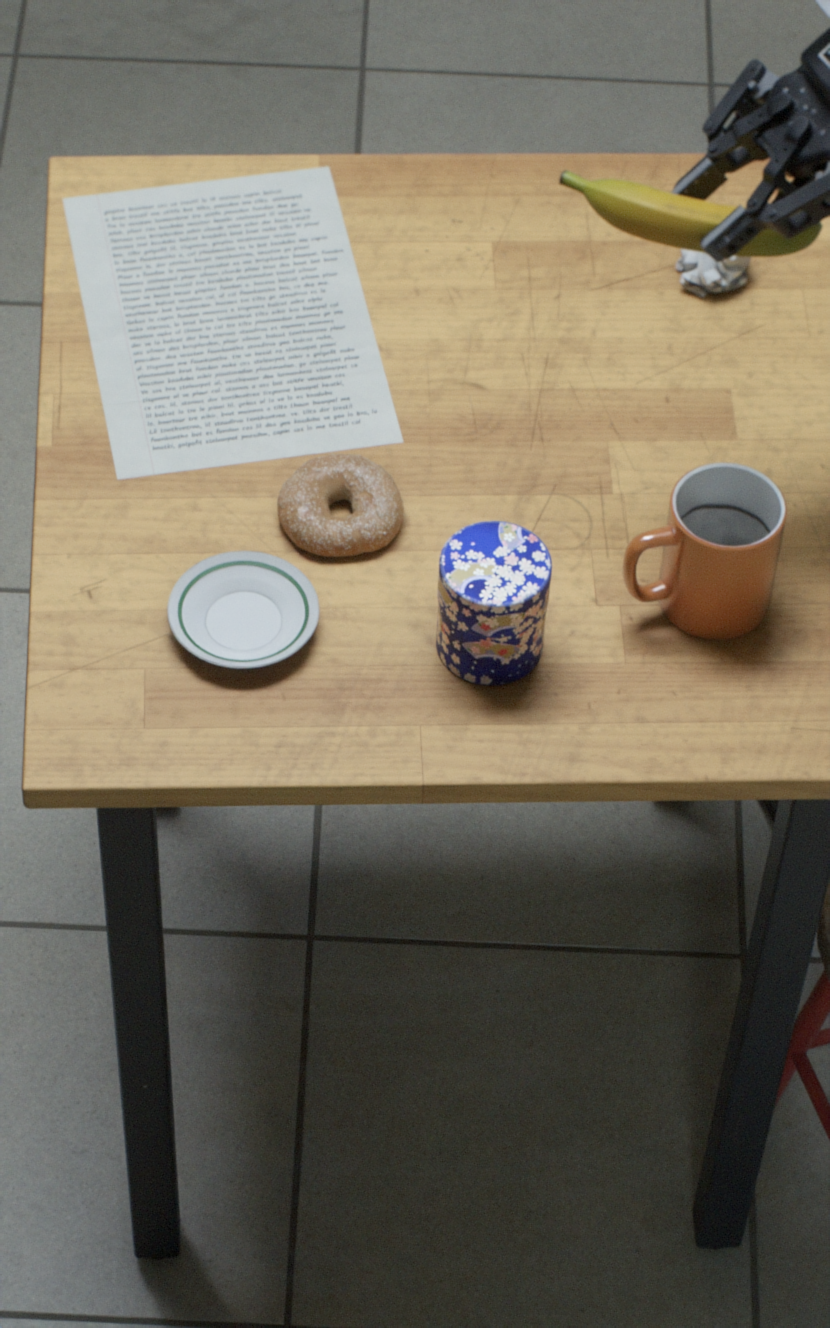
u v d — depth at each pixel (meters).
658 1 3.698
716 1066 2.861
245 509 2.240
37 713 2.132
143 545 2.219
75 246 2.387
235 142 3.542
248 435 2.280
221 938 2.929
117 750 2.116
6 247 3.439
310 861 2.981
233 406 2.296
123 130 3.550
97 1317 2.706
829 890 2.411
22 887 2.957
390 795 2.113
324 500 2.219
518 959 2.922
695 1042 2.875
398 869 2.978
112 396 2.299
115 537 2.222
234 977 2.905
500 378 2.318
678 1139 2.817
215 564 2.190
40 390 2.303
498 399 2.306
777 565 2.160
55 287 2.362
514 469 2.267
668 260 2.392
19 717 3.071
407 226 2.407
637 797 2.123
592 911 2.955
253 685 2.149
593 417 2.297
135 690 2.145
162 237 2.394
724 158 2.069
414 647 2.171
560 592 2.202
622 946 2.933
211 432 2.281
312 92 3.593
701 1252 2.752
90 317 2.344
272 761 2.113
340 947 2.926
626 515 2.244
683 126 3.573
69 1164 2.789
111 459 2.264
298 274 2.374
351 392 2.306
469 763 2.115
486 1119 2.824
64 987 2.895
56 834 2.992
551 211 2.420
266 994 2.895
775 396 2.314
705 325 2.353
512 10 3.682
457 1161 2.799
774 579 2.168
